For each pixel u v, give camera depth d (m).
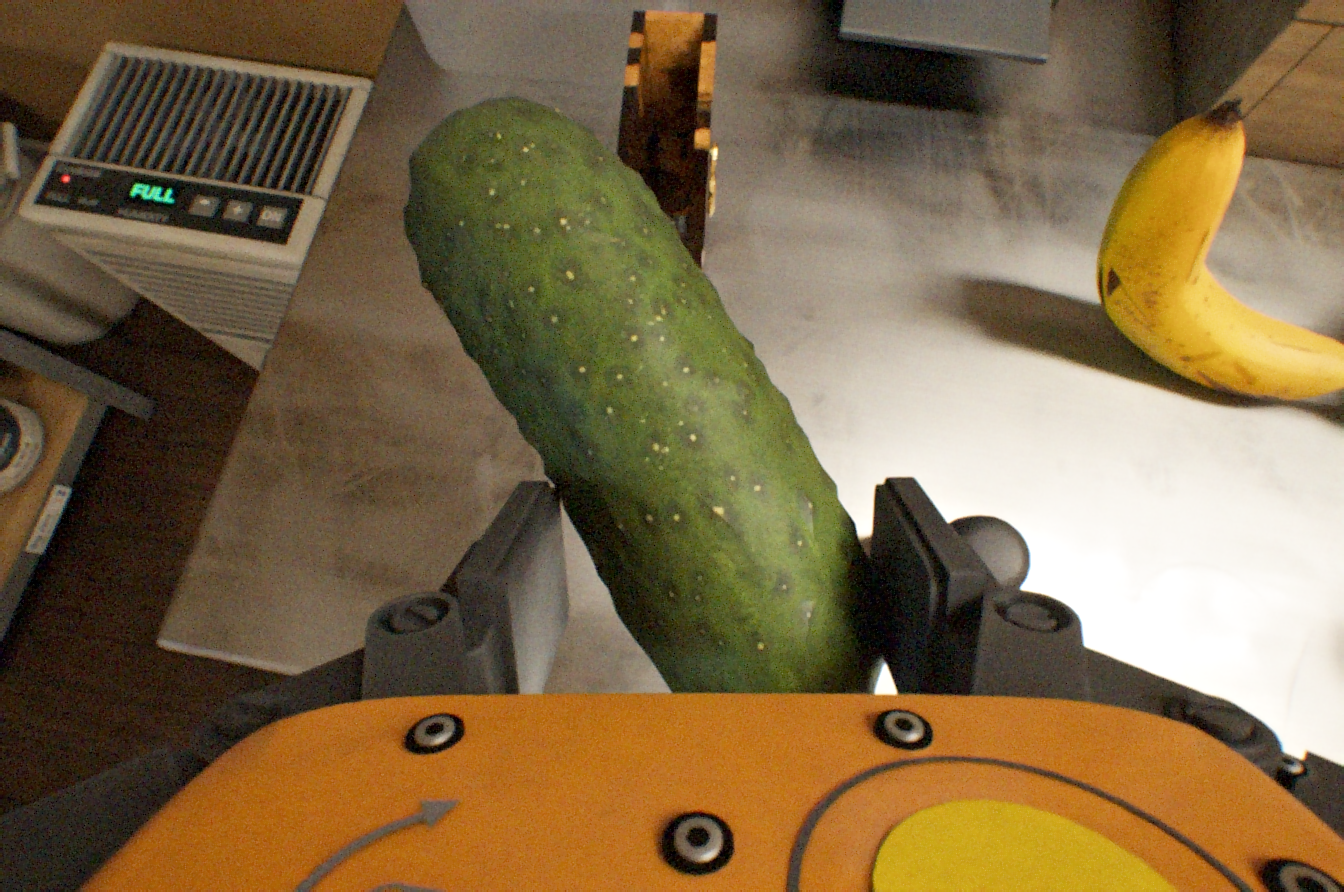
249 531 0.330
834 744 0.061
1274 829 0.052
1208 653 0.307
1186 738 0.062
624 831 0.051
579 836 0.051
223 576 0.324
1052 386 0.344
